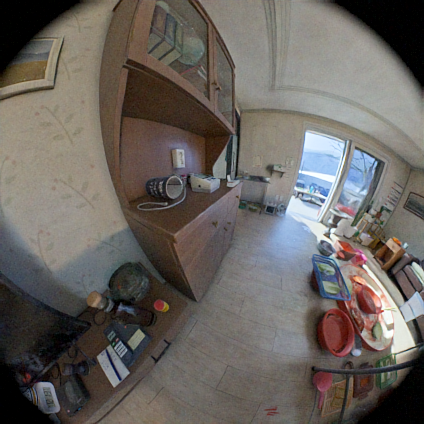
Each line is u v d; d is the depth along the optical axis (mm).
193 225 242
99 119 148
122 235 396
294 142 1210
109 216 322
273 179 1822
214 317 550
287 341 299
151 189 340
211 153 787
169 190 424
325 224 1507
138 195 419
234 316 545
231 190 490
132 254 465
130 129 261
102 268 307
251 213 1974
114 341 129
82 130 120
